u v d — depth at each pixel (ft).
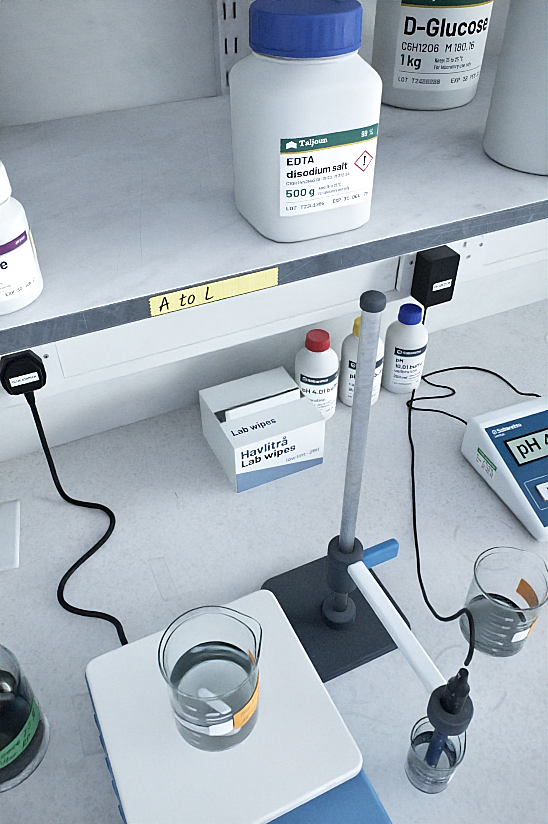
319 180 1.419
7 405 2.581
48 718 2.107
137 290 1.356
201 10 2.219
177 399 3.198
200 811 1.596
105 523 2.701
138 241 1.519
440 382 3.375
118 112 2.224
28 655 2.269
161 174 1.816
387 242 1.534
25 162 1.891
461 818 1.885
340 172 1.429
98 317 1.326
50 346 2.464
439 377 3.406
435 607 2.397
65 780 1.968
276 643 1.925
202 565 2.543
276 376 2.997
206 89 2.381
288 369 3.400
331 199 1.460
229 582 2.484
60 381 2.585
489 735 2.057
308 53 1.281
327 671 2.163
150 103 2.327
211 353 3.119
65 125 2.128
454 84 2.151
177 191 1.729
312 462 2.915
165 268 1.424
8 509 2.760
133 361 2.714
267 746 1.708
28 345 1.296
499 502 2.769
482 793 1.933
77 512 2.746
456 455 2.980
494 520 2.697
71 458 2.984
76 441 3.067
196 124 2.126
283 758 1.686
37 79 2.133
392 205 1.654
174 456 2.989
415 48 2.085
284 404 2.849
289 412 2.810
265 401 2.808
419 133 2.046
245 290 1.440
